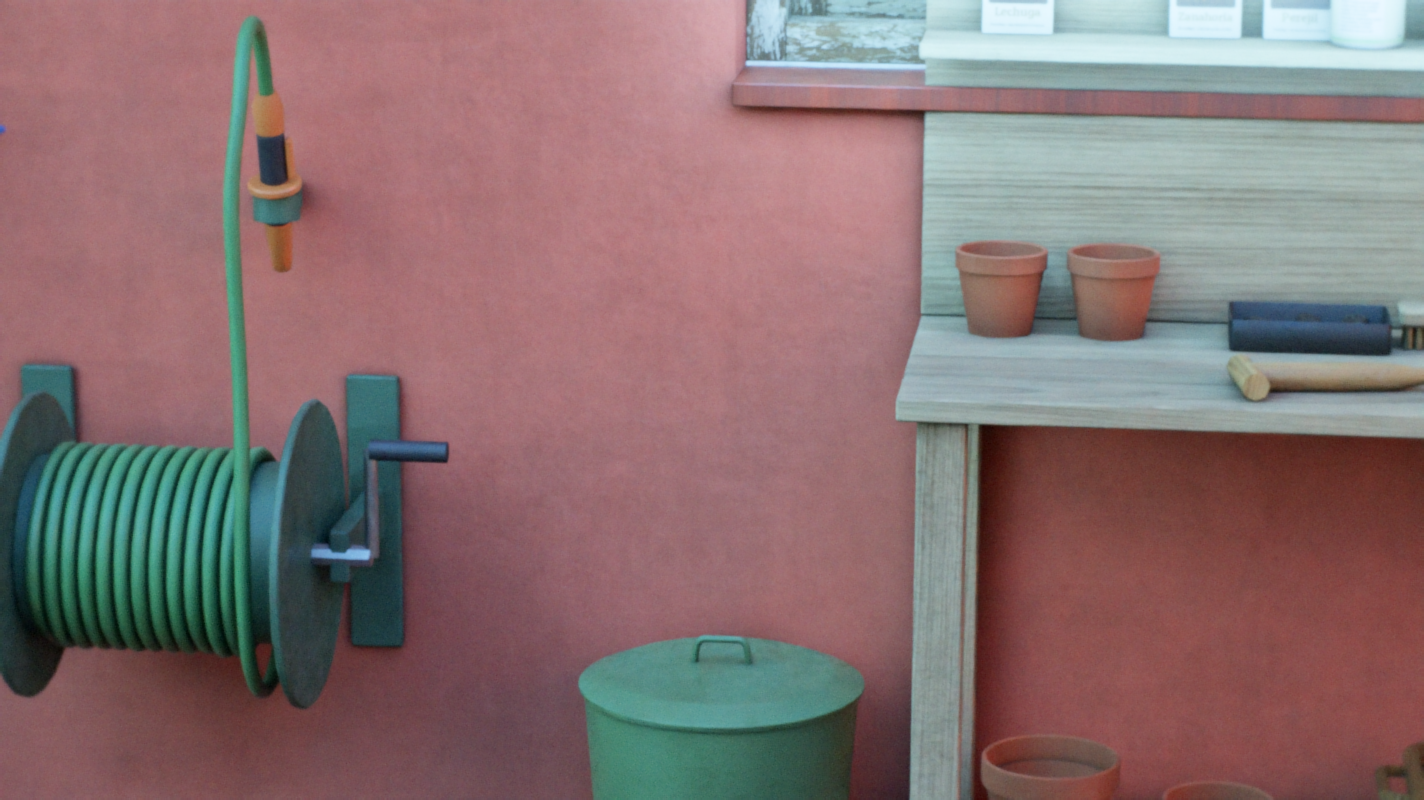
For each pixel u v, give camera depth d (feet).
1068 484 13.486
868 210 13.335
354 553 13.172
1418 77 12.932
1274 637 13.530
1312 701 13.570
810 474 13.589
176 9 13.458
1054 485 13.493
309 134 13.510
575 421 13.646
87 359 13.809
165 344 13.760
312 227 13.590
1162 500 13.459
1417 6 12.875
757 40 13.603
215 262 13.664
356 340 13.671
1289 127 13.025
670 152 13.370
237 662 14.021
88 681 14.110
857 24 13.548
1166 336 13.015
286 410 13.766
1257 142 13.050
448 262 13.561
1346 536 13.411
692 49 13.273
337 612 13.653
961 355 12.726
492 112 13.412
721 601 13.743
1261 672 13.566
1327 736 13.594
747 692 12.862
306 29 13.420
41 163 13.653
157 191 13.626
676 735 12.718
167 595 12.947
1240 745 13.640
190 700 14.079
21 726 14.185
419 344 13.647
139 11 13.476
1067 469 13.473
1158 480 13.443
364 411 13.690
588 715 13.066
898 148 13.270
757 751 12.727
